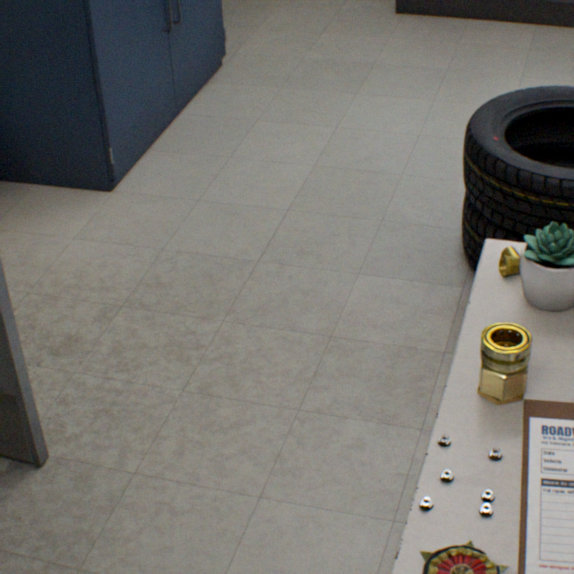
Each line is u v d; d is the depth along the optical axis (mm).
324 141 3781
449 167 3581
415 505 1032
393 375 2692
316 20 4799
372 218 3328
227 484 2400
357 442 2495
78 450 2513
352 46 4516
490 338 1136
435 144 3725
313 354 2779
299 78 4255
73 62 3302
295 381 2691
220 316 2937
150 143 3806
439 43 4508
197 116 4005
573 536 979
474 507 1025
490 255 1391
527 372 1133
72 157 3513
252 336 2855
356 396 2632
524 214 2759
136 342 2857
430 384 2655
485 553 963
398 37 4582
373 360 2746
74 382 2727
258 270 3116
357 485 2378
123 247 3258
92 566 2211
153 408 2630
